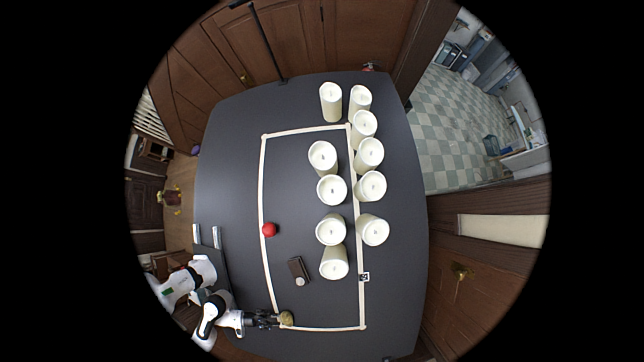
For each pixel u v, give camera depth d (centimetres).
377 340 37.3
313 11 34.3
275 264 46.4
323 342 37.7
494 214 24.5
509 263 14.9
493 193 25.2
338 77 63.1
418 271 44.7
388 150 54.5
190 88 51.3
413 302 41.5
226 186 52.7
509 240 17.7
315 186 52.1
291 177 52.9
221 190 52.3
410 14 31.8
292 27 41.9
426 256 45.9
